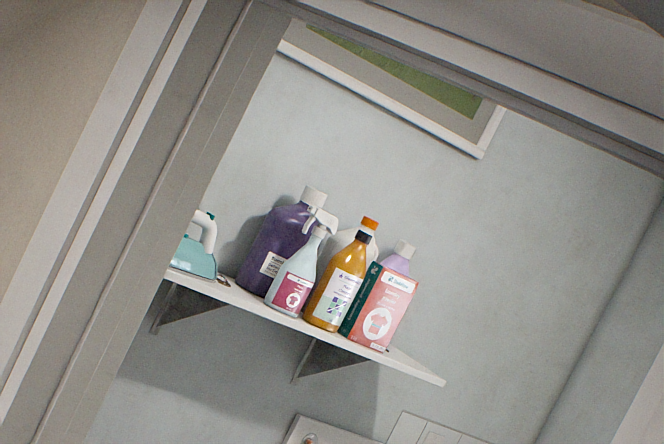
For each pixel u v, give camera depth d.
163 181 1.918
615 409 4.740
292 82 3.915
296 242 3.952
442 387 4.229
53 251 1.939
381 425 4.564
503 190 4.431
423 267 4.396
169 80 1.875
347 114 4.044
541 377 4.831
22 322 1.954
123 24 1.975
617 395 4.746
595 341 4.855
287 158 4.005
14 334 1.959
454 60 1.523
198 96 1.906
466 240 4.437
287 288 3.857
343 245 4.043
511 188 4.444
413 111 4.124
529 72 1.446
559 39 1.406
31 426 1.981
